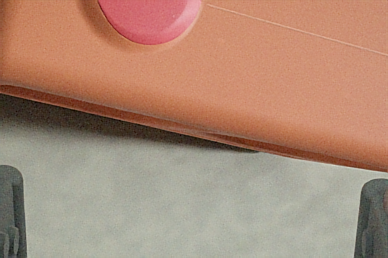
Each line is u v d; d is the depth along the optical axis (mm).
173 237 195
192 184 196
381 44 153
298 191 205
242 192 200
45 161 184
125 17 136
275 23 147
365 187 108
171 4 139
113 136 189
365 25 152
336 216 209
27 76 133
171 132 193
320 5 149
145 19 137
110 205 189
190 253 196
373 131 154
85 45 135
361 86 152
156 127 185
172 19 139
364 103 153
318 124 150
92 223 188
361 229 109
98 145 188
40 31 133
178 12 139
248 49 145
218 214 198
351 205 210
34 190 183
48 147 184
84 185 187
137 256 192
